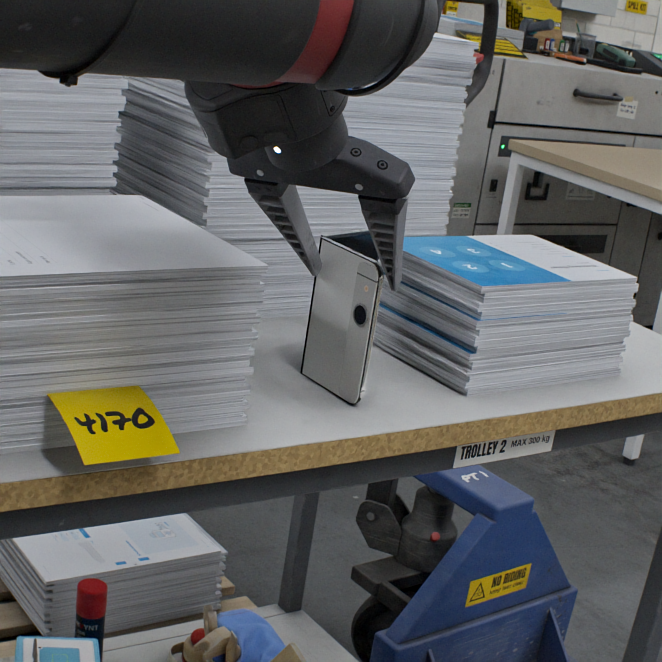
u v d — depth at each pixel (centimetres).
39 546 187.7
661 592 128.2
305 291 117.3
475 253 110.8
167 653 175.6
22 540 188.5
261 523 264.2
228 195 108.3
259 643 162.5
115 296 79.3
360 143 84.4
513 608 202.3
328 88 62.9
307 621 190.8
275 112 78.3
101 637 164.9
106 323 79.7
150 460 81.1
